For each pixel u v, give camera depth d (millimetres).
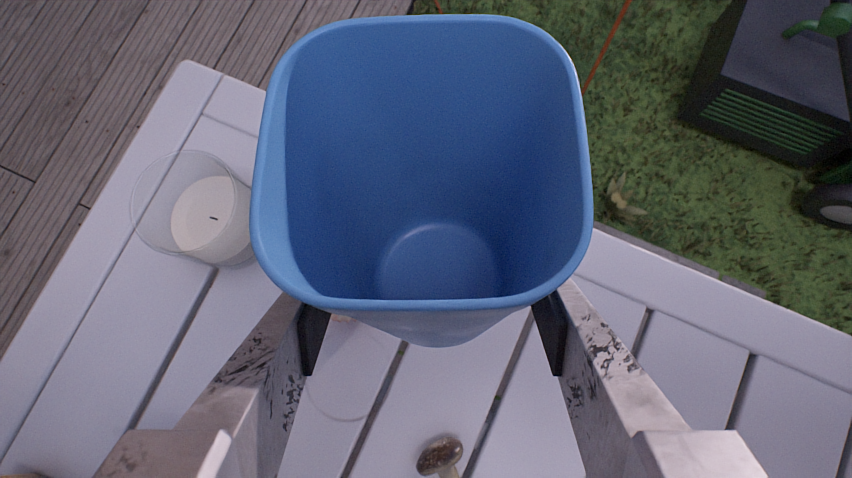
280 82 110
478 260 194
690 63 1276
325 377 439
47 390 444
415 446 425
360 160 152
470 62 123
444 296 190
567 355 117
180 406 437
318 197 133
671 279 447
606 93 1265
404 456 424
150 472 69
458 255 195
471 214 189
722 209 1195
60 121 1289
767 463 414
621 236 1185
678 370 432
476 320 111
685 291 445
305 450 427
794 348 432
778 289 1124
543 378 434
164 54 1320
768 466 414
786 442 417
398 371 439
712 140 1231
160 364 447
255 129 489
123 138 1274
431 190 179
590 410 100
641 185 1213
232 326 451
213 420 83
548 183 123
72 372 446
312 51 115
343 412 433
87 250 468
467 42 118
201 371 443
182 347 448
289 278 97
